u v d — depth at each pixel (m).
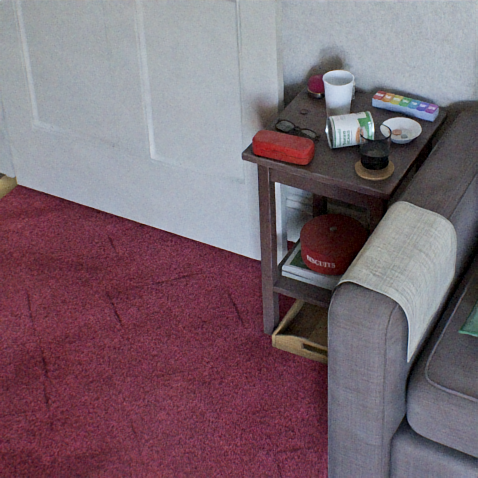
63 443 2.626
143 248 3.291
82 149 3.357
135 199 3.347
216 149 3.110
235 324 2.989
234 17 2.866
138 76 3.108
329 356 2.180
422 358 2.223
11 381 2.810
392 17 2.806
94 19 3.105
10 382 2.807
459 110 2.837
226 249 3.257
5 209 3.478
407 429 2.233
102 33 3.115
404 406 2.259
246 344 2.919
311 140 2.627
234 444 2.616
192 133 3.126
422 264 2.206
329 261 2.818
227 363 2.857
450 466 2.170
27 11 3.217
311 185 2.647
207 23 2.918
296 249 2.938
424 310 2.205
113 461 2.576
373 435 2.209
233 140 3.063
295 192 3.233
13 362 2.870
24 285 3.146
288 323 2.962
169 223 3.323
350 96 2.747
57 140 3.393
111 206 3.413
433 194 2.403
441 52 2.784
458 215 2.383
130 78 3.126
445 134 2.645
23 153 3.497
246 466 2.558
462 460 2.163
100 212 3.457
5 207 3.487
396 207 2.353
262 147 2.625
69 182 3.456
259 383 2.792
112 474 2.542
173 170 3.212
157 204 3.310
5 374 2.832
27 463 2.574
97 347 2.916
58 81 3.289
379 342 2.088
